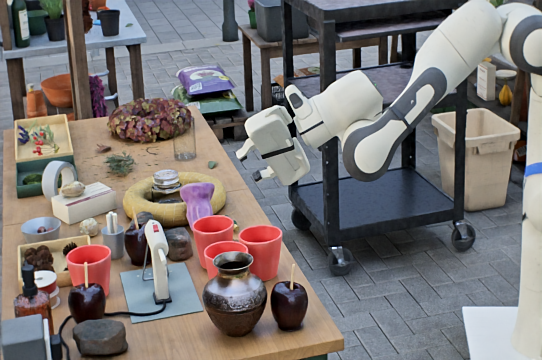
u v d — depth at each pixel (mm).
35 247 2536
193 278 2386
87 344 2055
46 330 1967
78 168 3152
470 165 4703
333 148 4052
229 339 2108
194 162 3146
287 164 2085
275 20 5875
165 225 2663
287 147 2028
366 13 3931
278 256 2351
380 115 2035
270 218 4872
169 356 2057
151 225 2287
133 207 2448
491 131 4963
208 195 2624
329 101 2009
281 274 2380
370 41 6078
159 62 7894
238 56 7938
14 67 4486
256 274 2344
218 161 3143
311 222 4384
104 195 2784
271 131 2002
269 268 2339
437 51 1966
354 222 4256
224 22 8412
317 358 2121
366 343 3726
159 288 2263
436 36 1985
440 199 4438
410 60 4683
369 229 4221
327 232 4168
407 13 3987
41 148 3337
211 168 3082
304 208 4461
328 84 3964
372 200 4471
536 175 2050
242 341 2098
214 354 2055
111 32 4613
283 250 2505
